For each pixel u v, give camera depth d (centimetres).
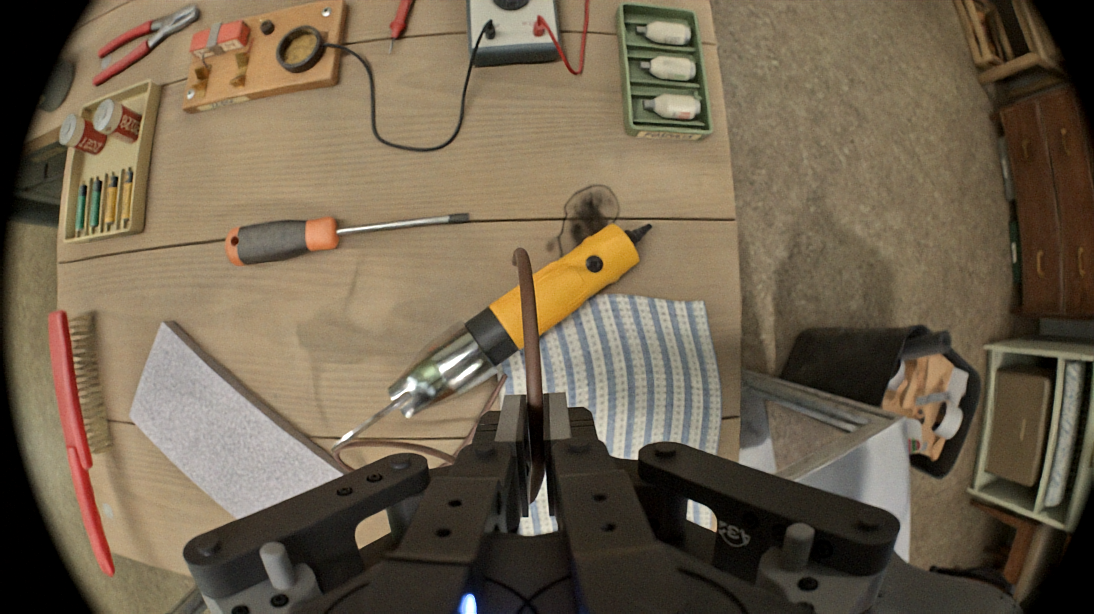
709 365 42.3
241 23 33.2
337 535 8.0
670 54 41.4
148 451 36.3
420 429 39.8
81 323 34.9
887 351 92.5
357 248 39.0
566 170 40.8
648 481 10.0
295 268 38.3
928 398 90.8
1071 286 114.1
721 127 42.4
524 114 40.3
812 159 137.7
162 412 35.0
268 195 37.9
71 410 29.5
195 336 37.1
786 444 138.0
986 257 149.4
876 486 65.9
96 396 34.2
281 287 38.2
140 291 36.2
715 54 42.3
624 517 7.2
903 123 142.8
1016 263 149.3
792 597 6.2
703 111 41.0
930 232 144.5
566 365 41.0
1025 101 125.1
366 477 9.4
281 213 38.1
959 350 147.5
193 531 37.0
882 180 141.4
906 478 66.8
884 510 6.8
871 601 6.3
